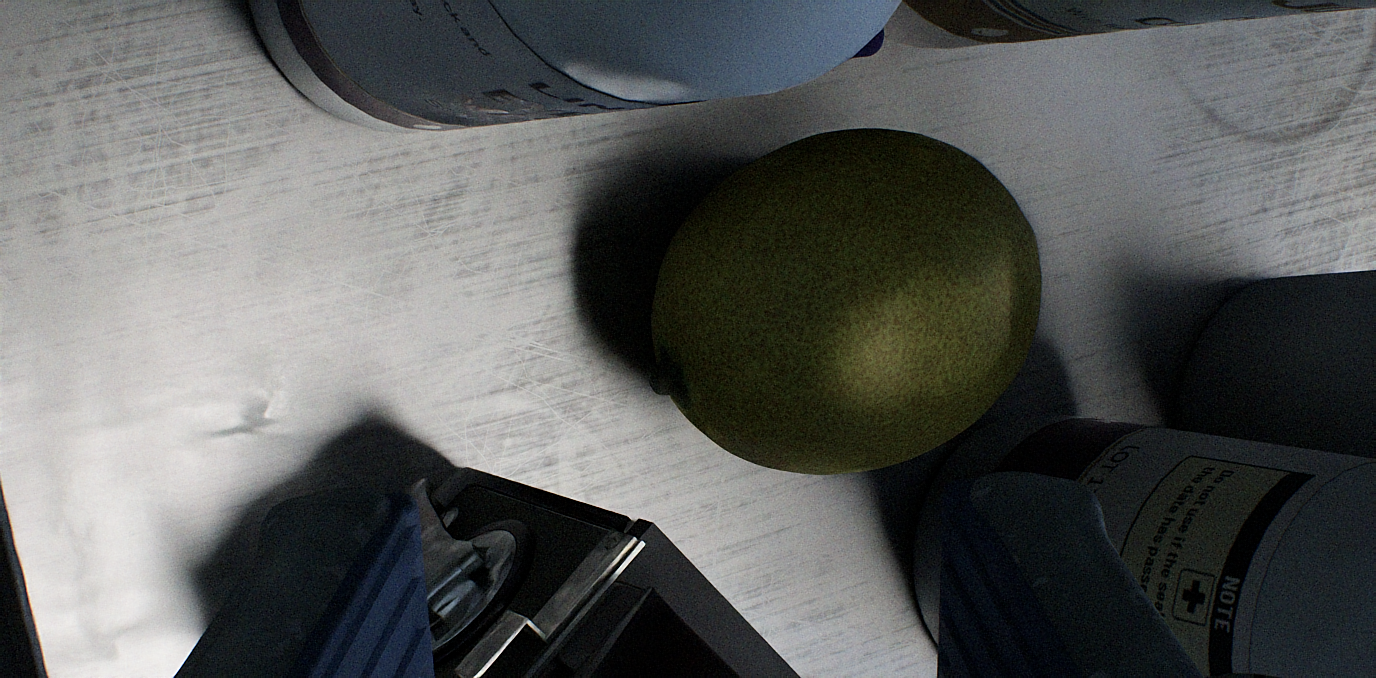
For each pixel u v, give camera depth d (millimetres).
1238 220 534
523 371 438
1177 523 408
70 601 394
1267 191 538
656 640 330
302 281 412
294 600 150
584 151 440
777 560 473
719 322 403
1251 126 534
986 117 490
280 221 408
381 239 419
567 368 442
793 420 405
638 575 345
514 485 399
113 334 394
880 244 398
